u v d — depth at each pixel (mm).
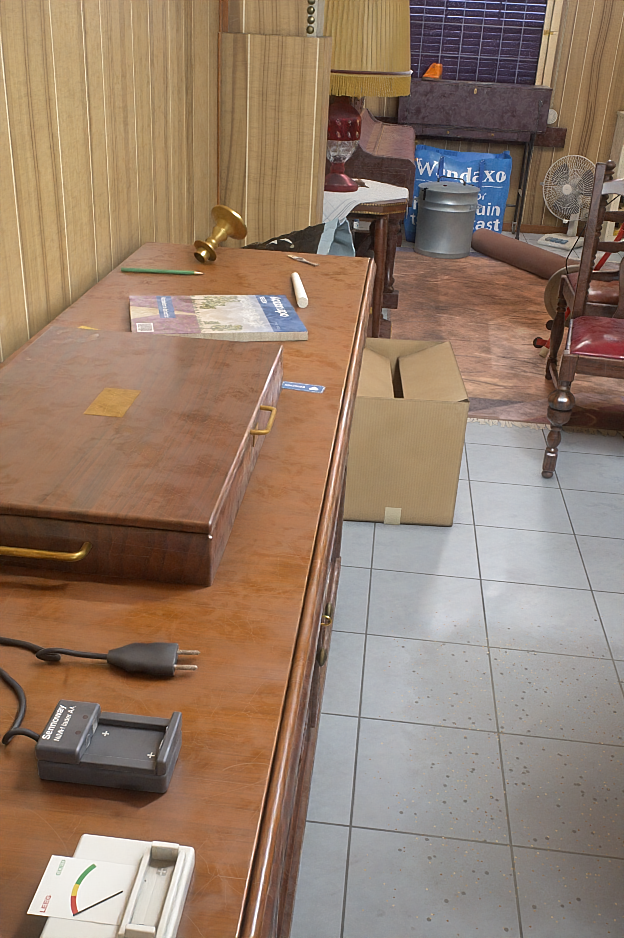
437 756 1901
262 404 1091
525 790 1828
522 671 2164
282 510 971
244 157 2822
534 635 2293
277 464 1069
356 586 2451
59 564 843
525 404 3663
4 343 1362
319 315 1602
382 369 2935
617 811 1791
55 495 838
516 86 5952
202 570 829
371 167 4234
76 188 1606
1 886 545
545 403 3683
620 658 2227
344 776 1838
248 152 2814
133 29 1848
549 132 6346
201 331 1441
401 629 2289
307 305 1653
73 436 953
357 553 2601
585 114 6307
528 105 5991
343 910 1564
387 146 4598
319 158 2815
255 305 1581
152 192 2101
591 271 3311
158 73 2060
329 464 1077
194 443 952
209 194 2733
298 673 737
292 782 649
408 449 2641
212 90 2642
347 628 2282
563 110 6310
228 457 926
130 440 951
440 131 6139
